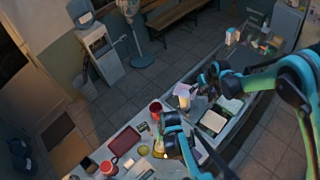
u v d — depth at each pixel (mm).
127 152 998
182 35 3014
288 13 1846
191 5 2813
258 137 1741
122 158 979
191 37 2942
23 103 1931
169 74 2521
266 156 1588
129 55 2922
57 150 2071
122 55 2814
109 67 2295
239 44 1366
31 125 2180
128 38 2701
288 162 1465
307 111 197
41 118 2278
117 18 2345
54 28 1771
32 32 1582
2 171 1364
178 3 2992
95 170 939
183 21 3288
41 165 1958
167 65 2634
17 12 1311
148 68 2665
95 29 1852
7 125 1826
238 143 1760
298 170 1368
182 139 532
